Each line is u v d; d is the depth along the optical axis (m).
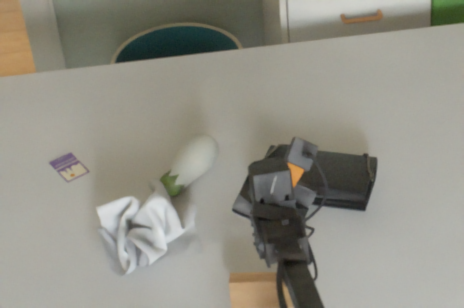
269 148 2.297
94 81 2.594
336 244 2.148
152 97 2.539
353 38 2.713
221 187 2.288
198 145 2.279
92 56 3.329
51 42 3.244
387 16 2.887
